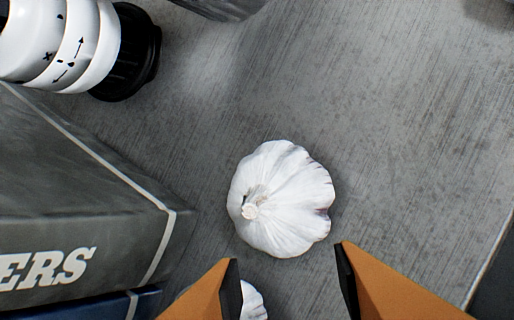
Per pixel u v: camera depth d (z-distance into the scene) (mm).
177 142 359
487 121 285
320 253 304
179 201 340
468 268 270
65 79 327
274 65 344
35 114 369
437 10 311
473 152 284
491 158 280
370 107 313
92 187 297
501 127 282
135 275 302
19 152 293
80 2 327
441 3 311
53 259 242
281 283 308
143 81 378
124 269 291
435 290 274
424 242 283
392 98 309
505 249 1044
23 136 319
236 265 153
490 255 268
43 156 305
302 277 304
